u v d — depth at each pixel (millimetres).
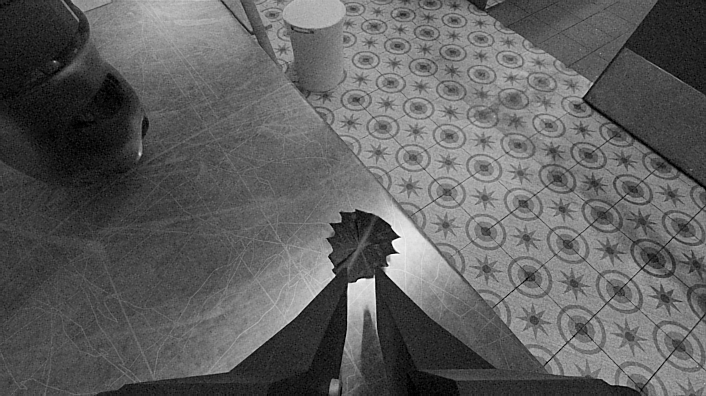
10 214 157
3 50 101
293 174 171
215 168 172
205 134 183
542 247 1132
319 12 1286
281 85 204
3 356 126
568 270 1092
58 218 156
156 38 226
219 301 138
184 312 135
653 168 1310
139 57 215
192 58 216
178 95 198
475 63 1616
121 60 214
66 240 150
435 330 81
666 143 1292
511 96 1501
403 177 1269
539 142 1369
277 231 154
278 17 1784
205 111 192
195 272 144
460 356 71
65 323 133
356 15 1805
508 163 1311
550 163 1315
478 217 1187
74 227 154
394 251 144
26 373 124
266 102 197
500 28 1765
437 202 1216
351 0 1878
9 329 131
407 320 86
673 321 1015
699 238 1159
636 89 1291
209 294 139
